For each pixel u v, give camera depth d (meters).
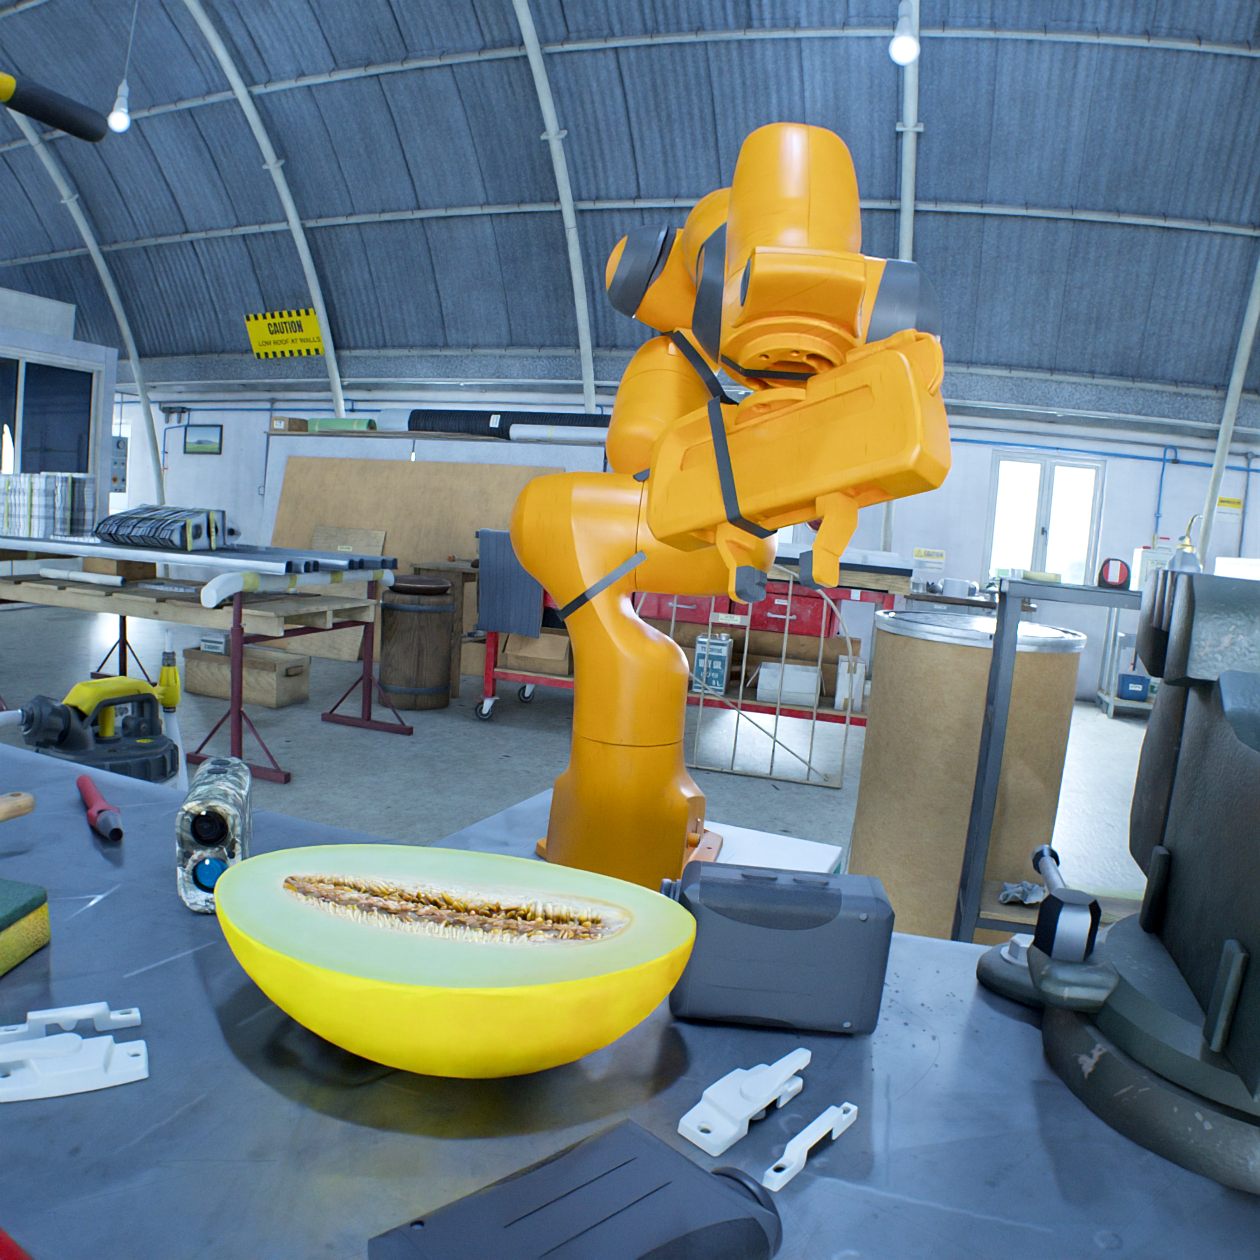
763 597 0.537
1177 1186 0.333
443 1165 0.337
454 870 0.460
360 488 6.616
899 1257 0.300
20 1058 0.341
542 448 6.261
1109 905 2.021
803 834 3.431
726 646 4.563
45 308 7.454
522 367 7.534
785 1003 0.454
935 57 5.101
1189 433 6.268
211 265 7.784
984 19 4.821
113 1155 0.311
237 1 5.665
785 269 0.473
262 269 7.666
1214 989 0.352
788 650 4.817
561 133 6.039
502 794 3.648
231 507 9.156
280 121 6.546
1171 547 6.719
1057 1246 0.303
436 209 6.853
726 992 0.457
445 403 8.342
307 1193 0.311
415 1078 0.394
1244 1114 0.339
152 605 3.804
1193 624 0.432
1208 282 5.599
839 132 5.672
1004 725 1.918
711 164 6.082
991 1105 0.397
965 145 5.500
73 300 8.441
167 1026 0.406
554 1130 0.367
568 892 0.445
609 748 0.862
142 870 0.580
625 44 5.454
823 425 0.500
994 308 6.221
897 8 4.912
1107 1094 0.381
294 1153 0.332
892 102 5.424
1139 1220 0.314
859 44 5.166
